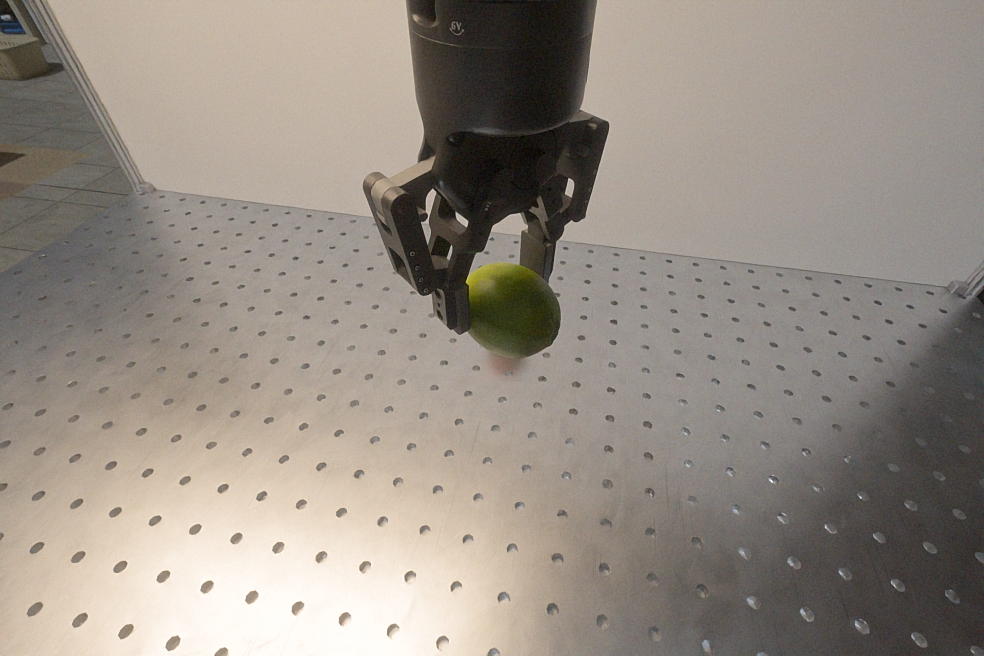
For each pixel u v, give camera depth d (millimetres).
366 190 209
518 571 510
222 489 581
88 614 477
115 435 625
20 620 473
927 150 739
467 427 641
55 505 556
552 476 590
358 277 874
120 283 850
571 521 550
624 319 803
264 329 772
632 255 939
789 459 614
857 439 638
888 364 737
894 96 701
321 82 853
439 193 232
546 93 184
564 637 467
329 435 628
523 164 233
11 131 3460
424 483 581
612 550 527
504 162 226
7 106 3801
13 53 4116
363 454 609
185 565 510
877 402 683
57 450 608
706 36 696
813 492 581
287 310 806
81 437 622
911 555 530
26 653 454
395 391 683
